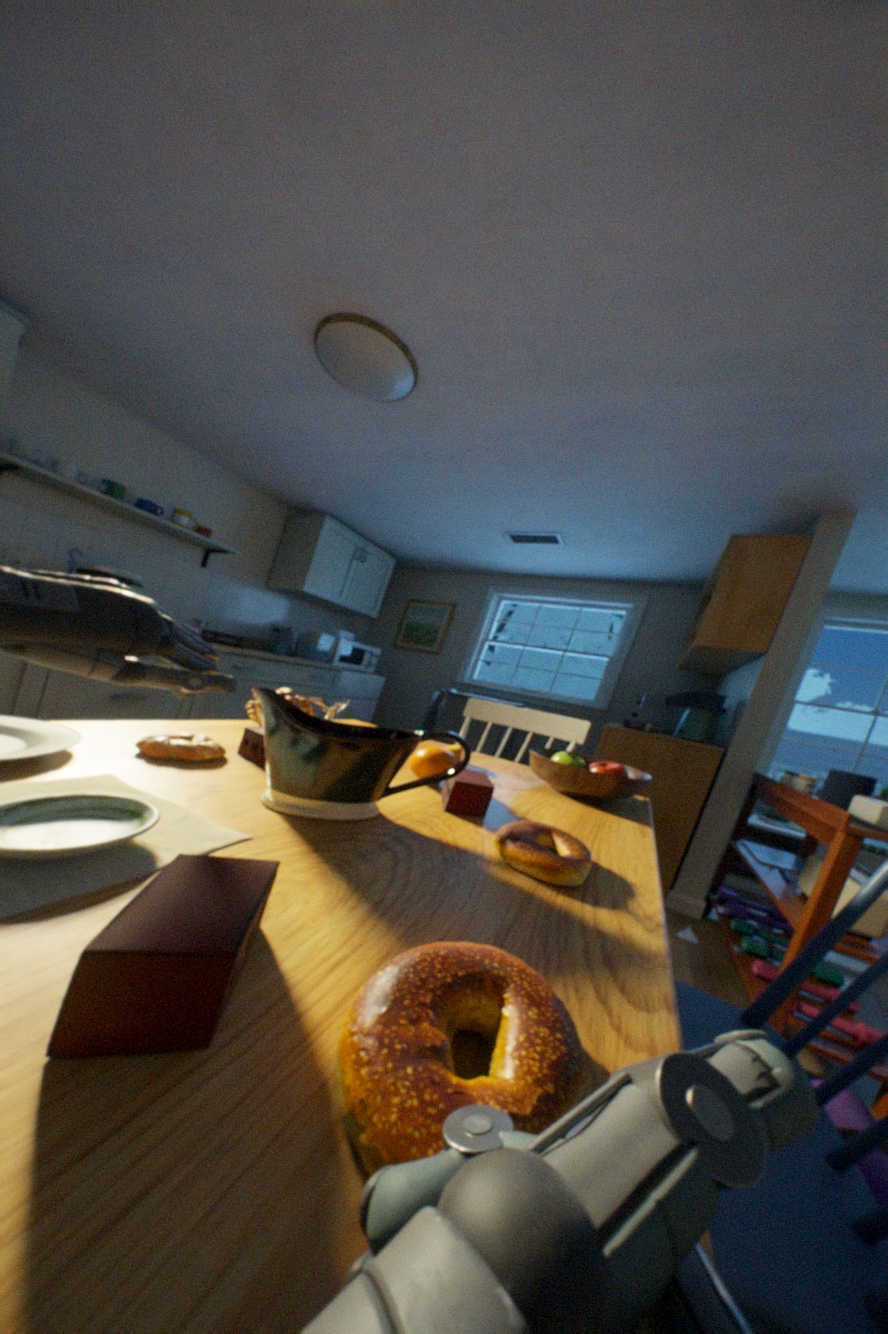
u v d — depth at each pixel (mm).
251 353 1264
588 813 591
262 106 681
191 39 620
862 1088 903
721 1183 66
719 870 1622
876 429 1099
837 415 1078
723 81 563
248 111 691
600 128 631
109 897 220
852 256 731
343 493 2181
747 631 1593
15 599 230
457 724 2474
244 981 182
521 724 1291
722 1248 302
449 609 3260
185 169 796
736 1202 333
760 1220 324
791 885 1200
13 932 185
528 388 1190
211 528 2192
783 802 1277
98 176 838
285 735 376
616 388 1129
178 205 865
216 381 1435
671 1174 65
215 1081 139
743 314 867
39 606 238
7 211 952
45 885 219
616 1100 77
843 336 873
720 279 809
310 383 1351
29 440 1531
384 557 2979
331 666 2444
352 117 673
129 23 616
